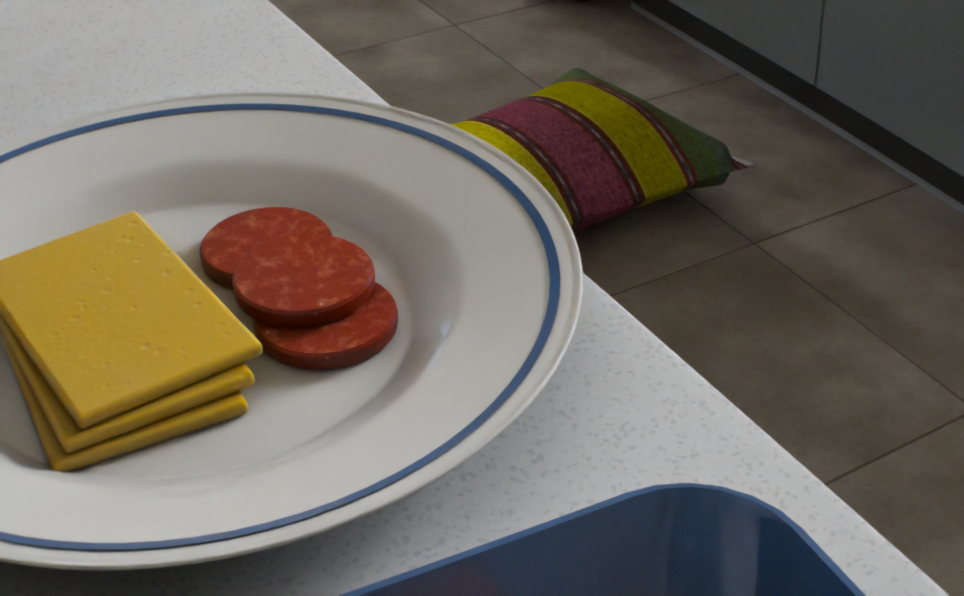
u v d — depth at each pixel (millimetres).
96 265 357
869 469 1651
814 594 253
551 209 372
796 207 2136
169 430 318
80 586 291
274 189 404
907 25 2011
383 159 403
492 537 303
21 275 354
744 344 1857
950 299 1933
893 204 2142
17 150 405
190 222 396
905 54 2035
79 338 331
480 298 348
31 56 507
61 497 290
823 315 1907
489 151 397
